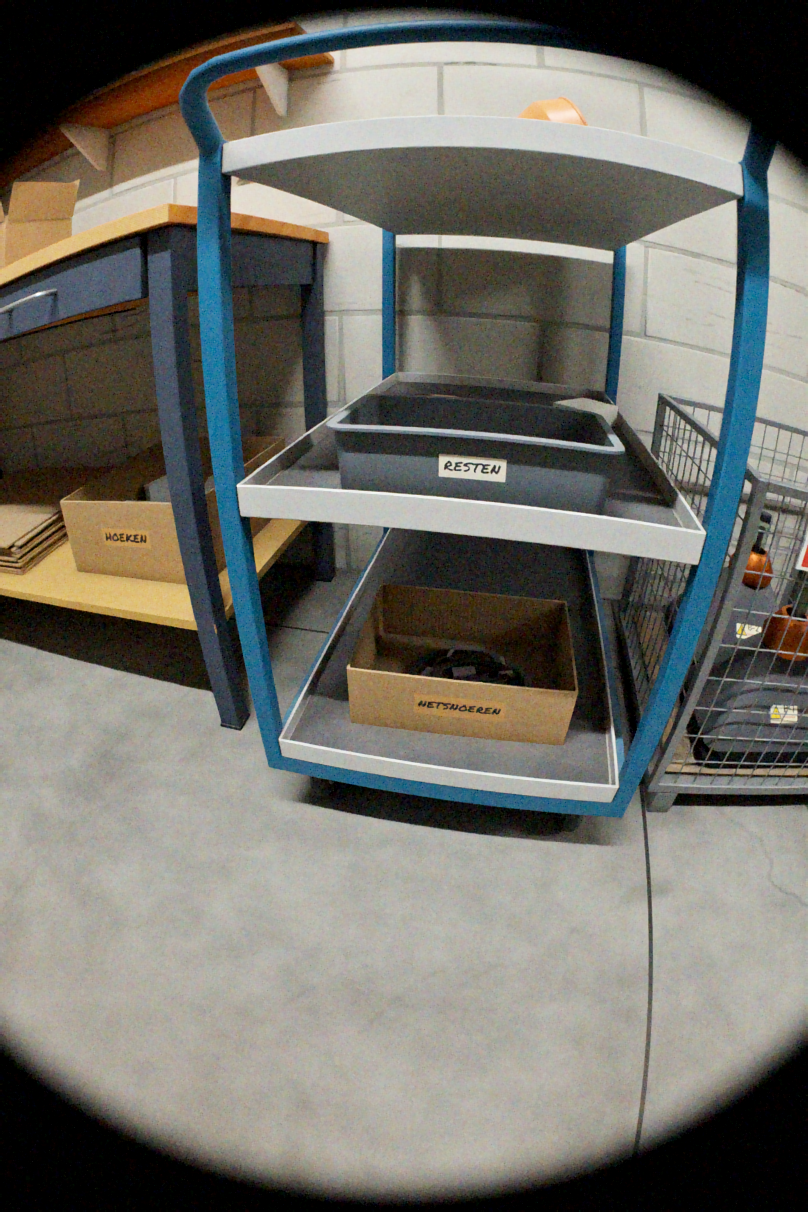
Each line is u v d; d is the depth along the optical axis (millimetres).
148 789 836
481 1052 486
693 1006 492
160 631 1230
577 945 612
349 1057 481
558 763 692
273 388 1234
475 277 1004
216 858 735
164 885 681
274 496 510
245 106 813
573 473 461
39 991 474
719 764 758
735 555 555
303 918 660
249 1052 474
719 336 935
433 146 307
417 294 1051
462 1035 509
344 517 507
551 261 947
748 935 567
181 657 1149
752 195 260
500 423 589
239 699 958
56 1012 454
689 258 857
